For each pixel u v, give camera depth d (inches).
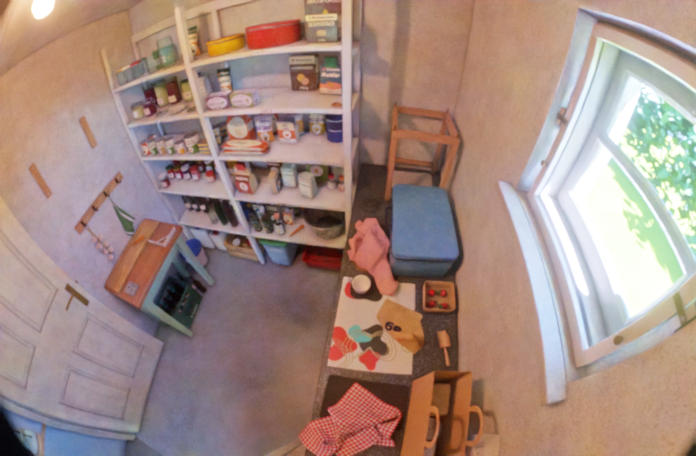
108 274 42.91
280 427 46.69
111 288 40.10
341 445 22.57
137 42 37.59
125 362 39.66
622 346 7.33
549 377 10.79
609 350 8.27
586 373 10.18
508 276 22.79
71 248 30.90
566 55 12.67
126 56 37.02
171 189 61.36
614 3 5.54
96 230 39.27
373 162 61.76
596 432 5.48
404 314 35.78
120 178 46.05
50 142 22.15
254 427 45.63
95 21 21.97
